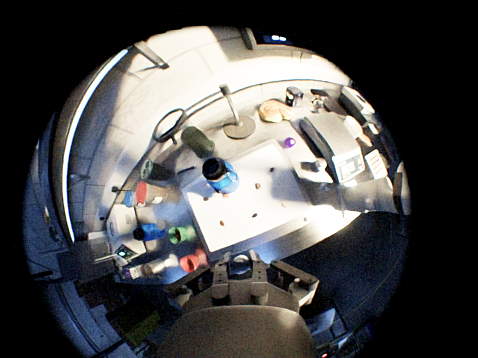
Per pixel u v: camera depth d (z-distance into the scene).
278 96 0.253
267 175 0.319
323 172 0.255
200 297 0.071
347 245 0.754
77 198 0.322
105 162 0.322
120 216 0.503
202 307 0.060
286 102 0.248
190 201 0.426
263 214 0.335
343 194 0.218
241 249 0.369
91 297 3.093
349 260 0.723
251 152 0.330
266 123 0.309
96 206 0.533
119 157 0.350
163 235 0.516
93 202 0.476
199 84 0.180
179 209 0.475
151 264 0.473
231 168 0.262
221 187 0.279
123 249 0.517
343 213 0.228
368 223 0.546
